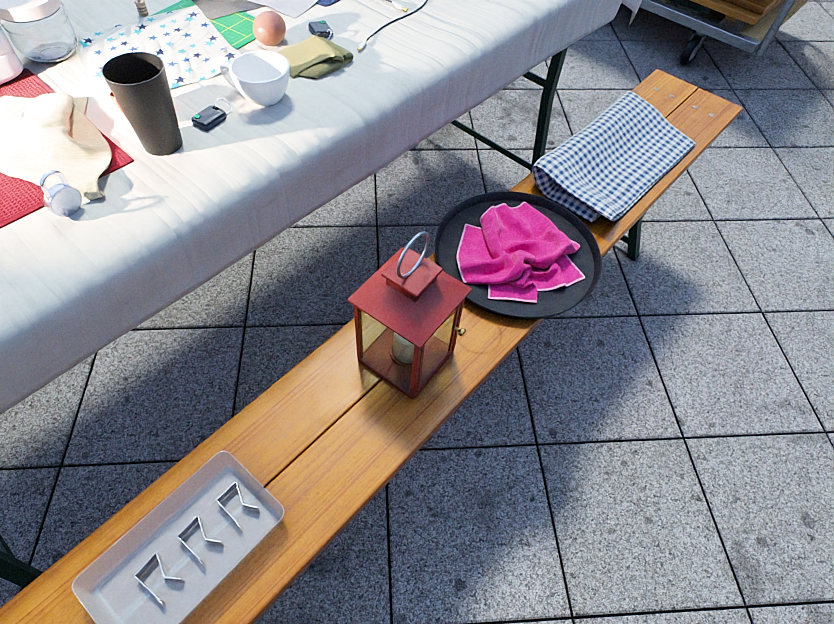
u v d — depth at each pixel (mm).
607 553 1295
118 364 1525
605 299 1733
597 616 1228
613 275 1792
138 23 1100
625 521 1340
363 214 1903
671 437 1475
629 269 1809
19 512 1291
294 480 887
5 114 900
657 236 1902
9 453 1370
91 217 795
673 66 2536
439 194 1977
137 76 839
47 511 1305
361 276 1743
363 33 1124
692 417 1509
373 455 917
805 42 2710
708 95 1572
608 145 1359
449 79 1073
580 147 1321
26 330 698
